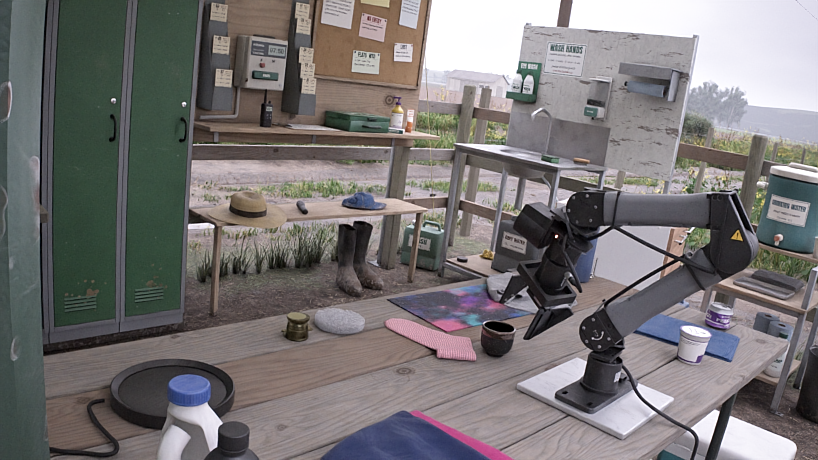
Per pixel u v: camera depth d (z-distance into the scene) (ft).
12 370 0.300
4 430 0.303
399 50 12.503
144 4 7.840
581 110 13.086
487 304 5.046
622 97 12.408
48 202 7.656
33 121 0.293
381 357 3.867
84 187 7.934
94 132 7.843
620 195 3.409
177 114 8.568
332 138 12.007
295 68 10.679
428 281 13.634
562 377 3.821
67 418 2.728
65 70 7.388
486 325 4.158
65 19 7.221
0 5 0.256
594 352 3.602
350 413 3.173
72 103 7.555
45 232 7.720
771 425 8.862
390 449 2.778
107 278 8.459
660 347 4.615
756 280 9.962
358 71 11.943
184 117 8.639
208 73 9.610
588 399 3.496
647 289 3.389
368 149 14.367
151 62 8.119
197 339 3.745
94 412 2.816
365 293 12.365
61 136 7.565
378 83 12.336
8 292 0.290
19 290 0.299
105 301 8.518
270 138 11.074
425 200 16.093
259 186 20.840
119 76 7.876
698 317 5.436
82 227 8.045
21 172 0.289
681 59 11.484
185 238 9.142
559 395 3.513
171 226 8.940
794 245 9.460
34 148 0.297
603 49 12.606
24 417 0.313
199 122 9.803
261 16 10.320
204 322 9.964
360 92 12.175
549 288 3.781
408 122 12.733
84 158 7.839
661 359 4.387
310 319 4.298
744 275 10.461
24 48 0.275
